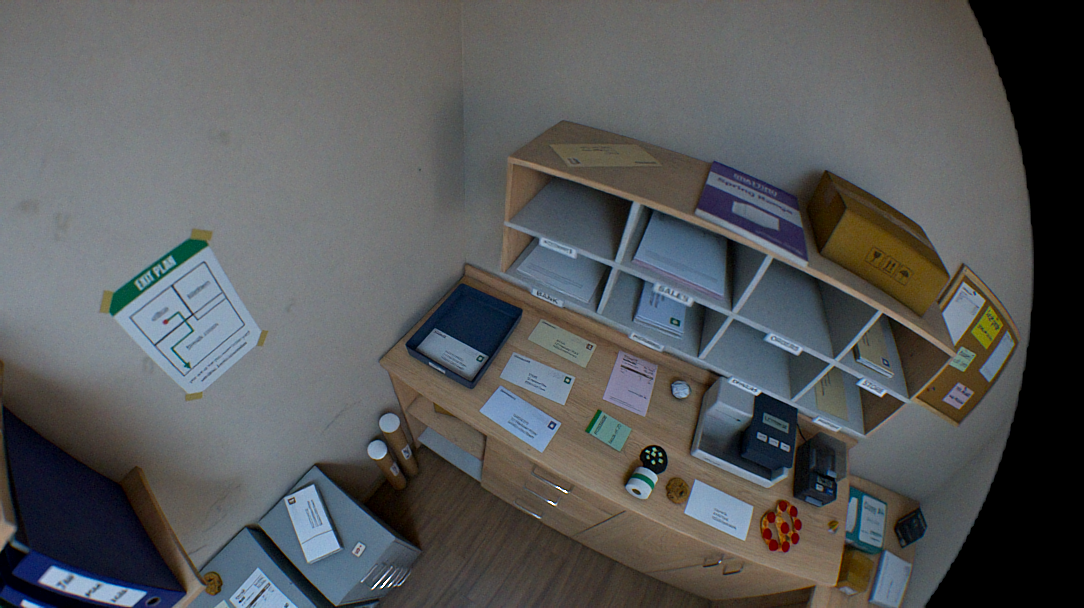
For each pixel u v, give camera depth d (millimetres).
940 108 222
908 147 327
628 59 658
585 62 721
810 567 460
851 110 397
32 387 285
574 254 686
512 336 1183
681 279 586
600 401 979
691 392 965
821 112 448
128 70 310
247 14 415
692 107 632
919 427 456
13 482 159
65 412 341
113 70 291
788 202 523
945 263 324
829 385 521
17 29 144
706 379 964
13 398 252
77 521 236
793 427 694
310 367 869
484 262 1352
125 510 380
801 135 502
